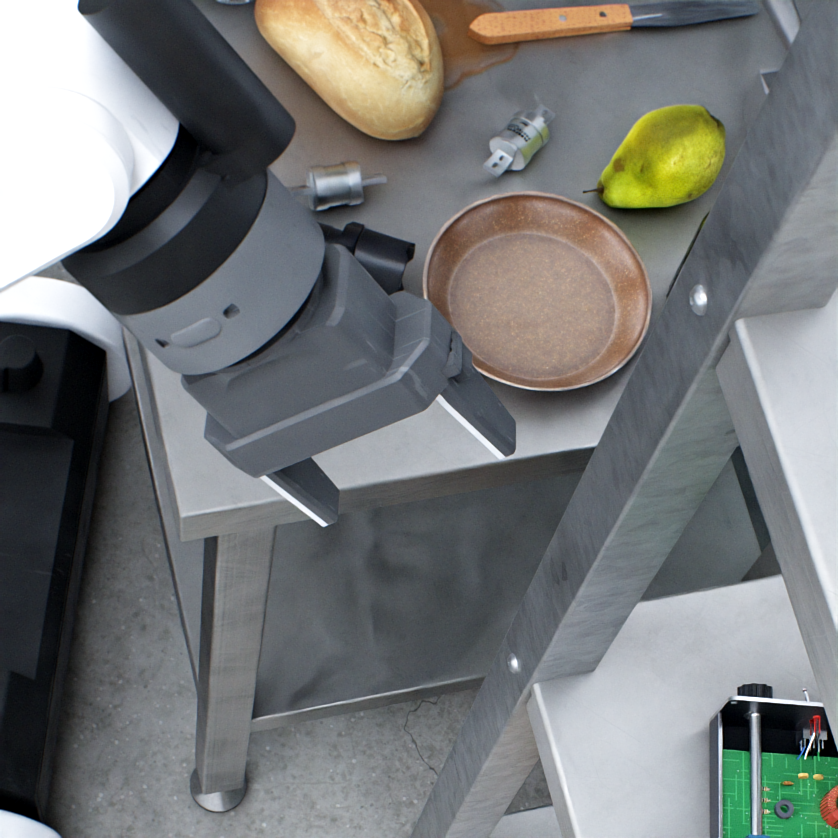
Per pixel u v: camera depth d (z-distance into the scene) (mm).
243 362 789
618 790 974
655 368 712
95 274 734
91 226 692
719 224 625
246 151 721
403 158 1261
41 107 658
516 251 1249
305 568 1711
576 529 850
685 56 1337
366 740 1937
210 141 717
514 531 1764
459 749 1181
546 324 1235
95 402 1806
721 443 737
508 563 1752
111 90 685
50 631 1717
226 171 726
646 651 1003
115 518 1961
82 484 1778
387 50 1201
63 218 687
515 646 996
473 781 1160
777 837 968
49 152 663
